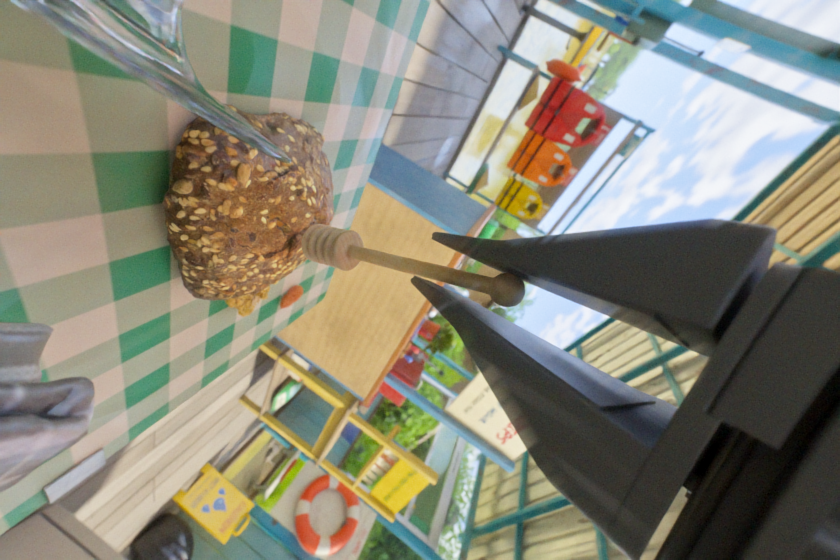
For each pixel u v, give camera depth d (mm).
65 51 98
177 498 2446
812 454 50
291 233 177
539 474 3447
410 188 1325
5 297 120
